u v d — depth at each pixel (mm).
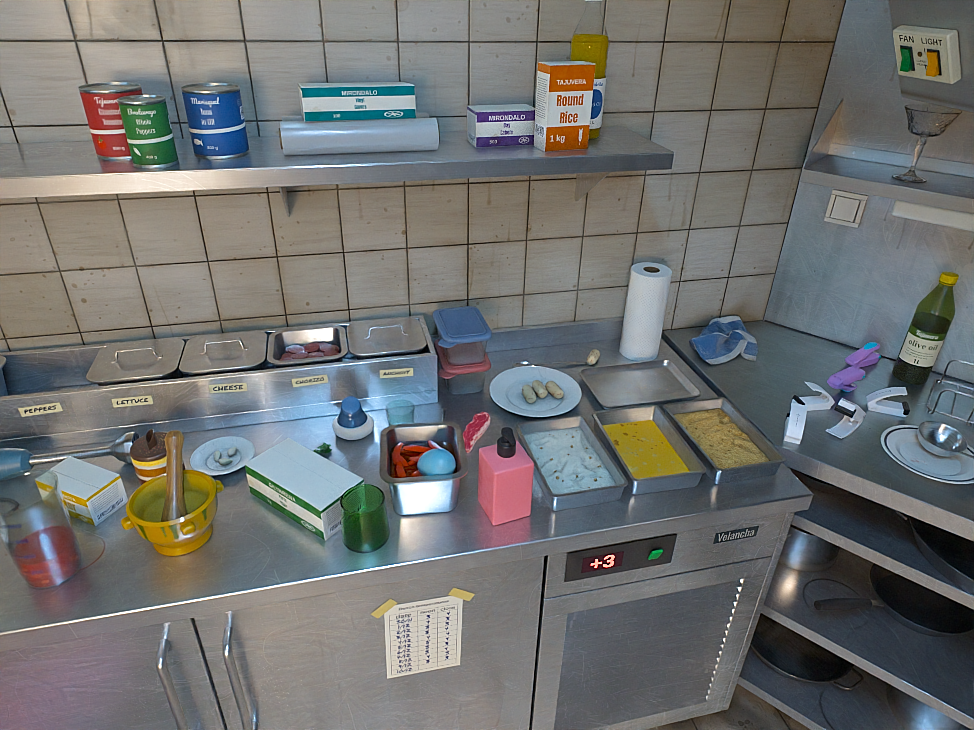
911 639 1583
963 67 1088
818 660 1851
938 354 1706
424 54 1388
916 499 1303
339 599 1178
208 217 1446
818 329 1876
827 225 1758
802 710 1728
